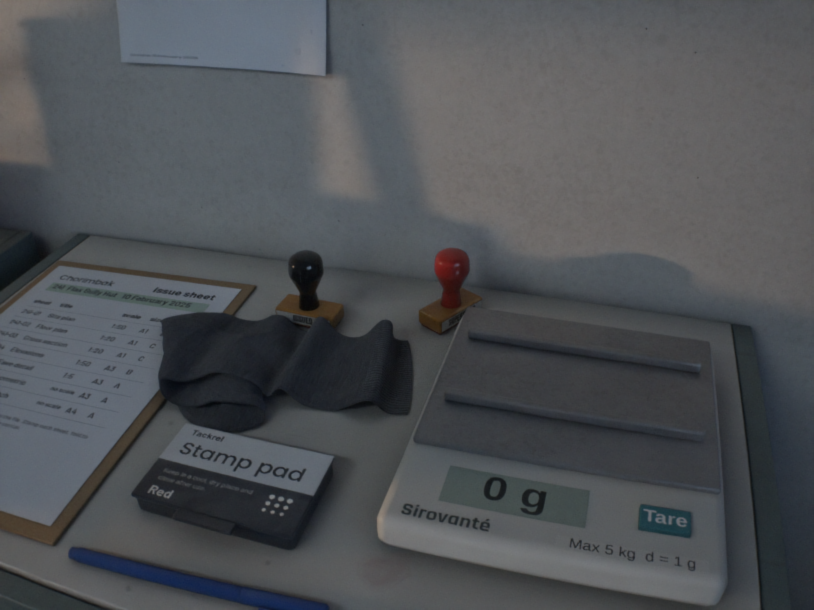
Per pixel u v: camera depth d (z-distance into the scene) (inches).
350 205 26.94
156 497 17.48
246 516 17.00
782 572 15.76
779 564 15.96
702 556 14.96
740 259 23.57
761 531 16.85
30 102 28.74
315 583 16.11
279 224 28.29
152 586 15.96
